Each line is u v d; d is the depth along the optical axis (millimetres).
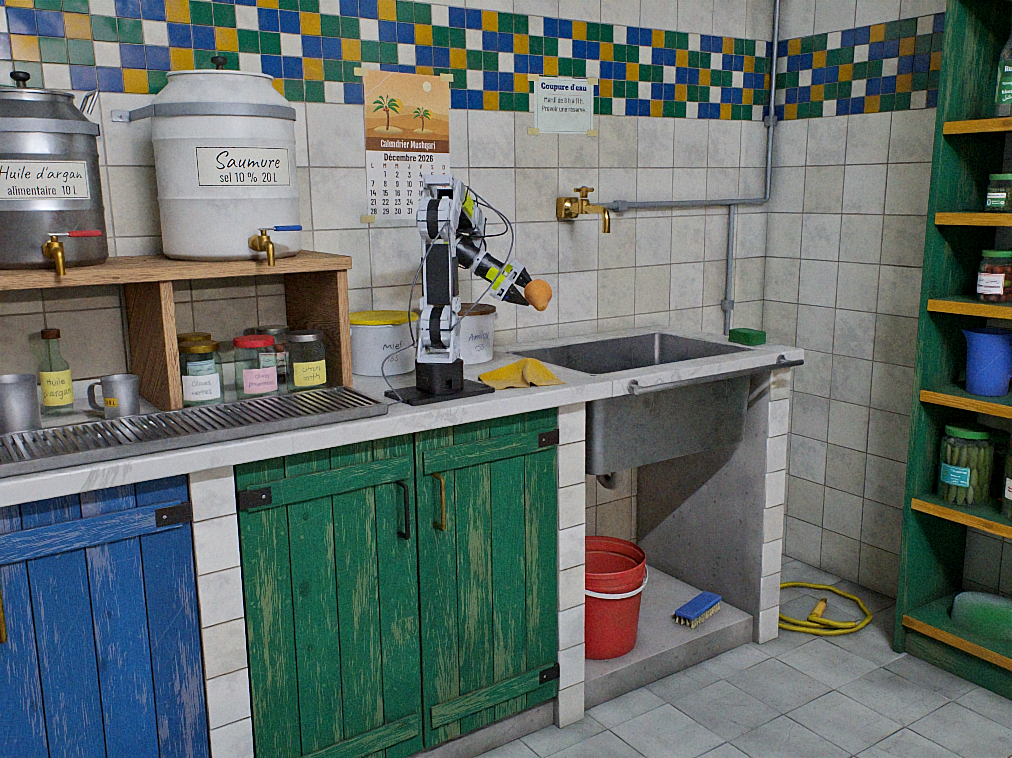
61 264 1601
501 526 2032
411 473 1877
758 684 2424
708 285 3024
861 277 2856
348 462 1791
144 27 1943
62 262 1602
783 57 2998
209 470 1634
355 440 1750
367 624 1876
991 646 2374
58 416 1827
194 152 1773
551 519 2111
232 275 1799
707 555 2754
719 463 2665
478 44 2396
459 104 2393
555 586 2152
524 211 2563
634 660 2390
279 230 1794
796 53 2953
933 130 2609
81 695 1577
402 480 1867
